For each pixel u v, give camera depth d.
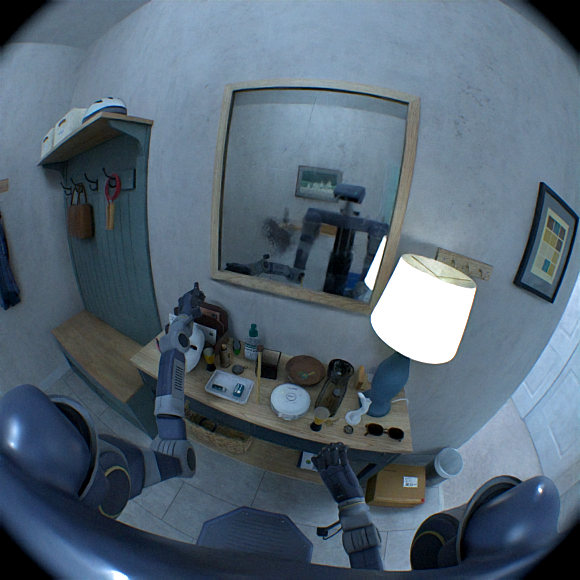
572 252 0.338
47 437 0.059
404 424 0.588
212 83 0.518
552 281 0.419
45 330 0.979
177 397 0.416
